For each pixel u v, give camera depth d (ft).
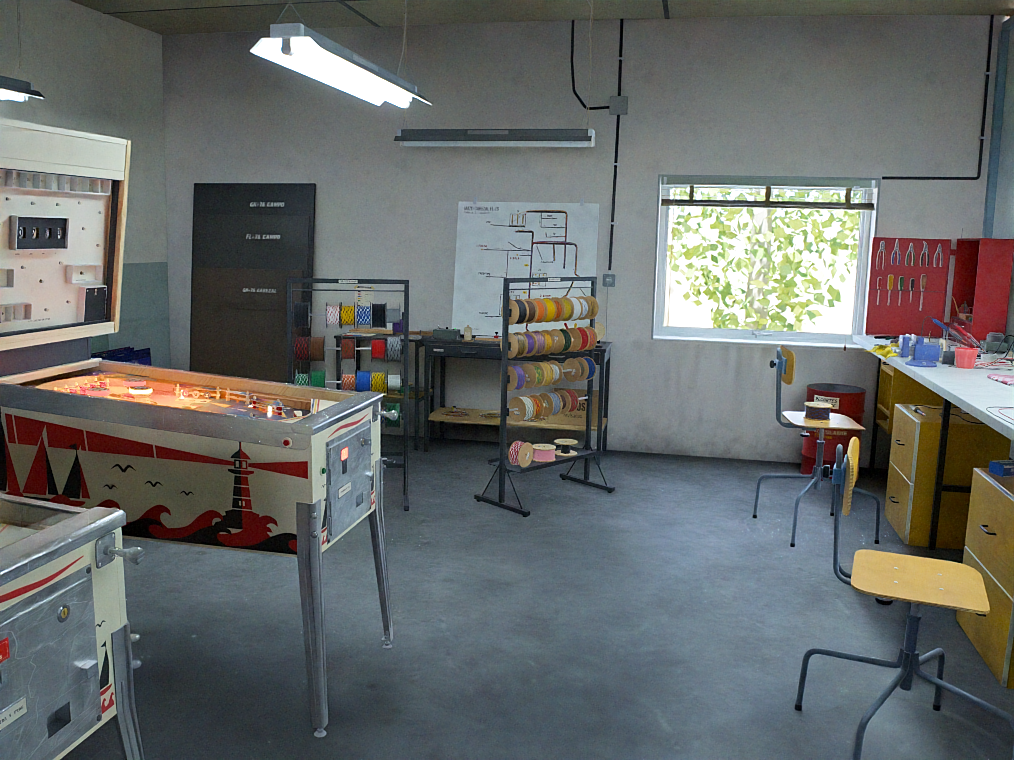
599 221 19.867
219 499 8.435
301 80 20.850
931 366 14.009
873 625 11.248
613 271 19.965
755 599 12.045
